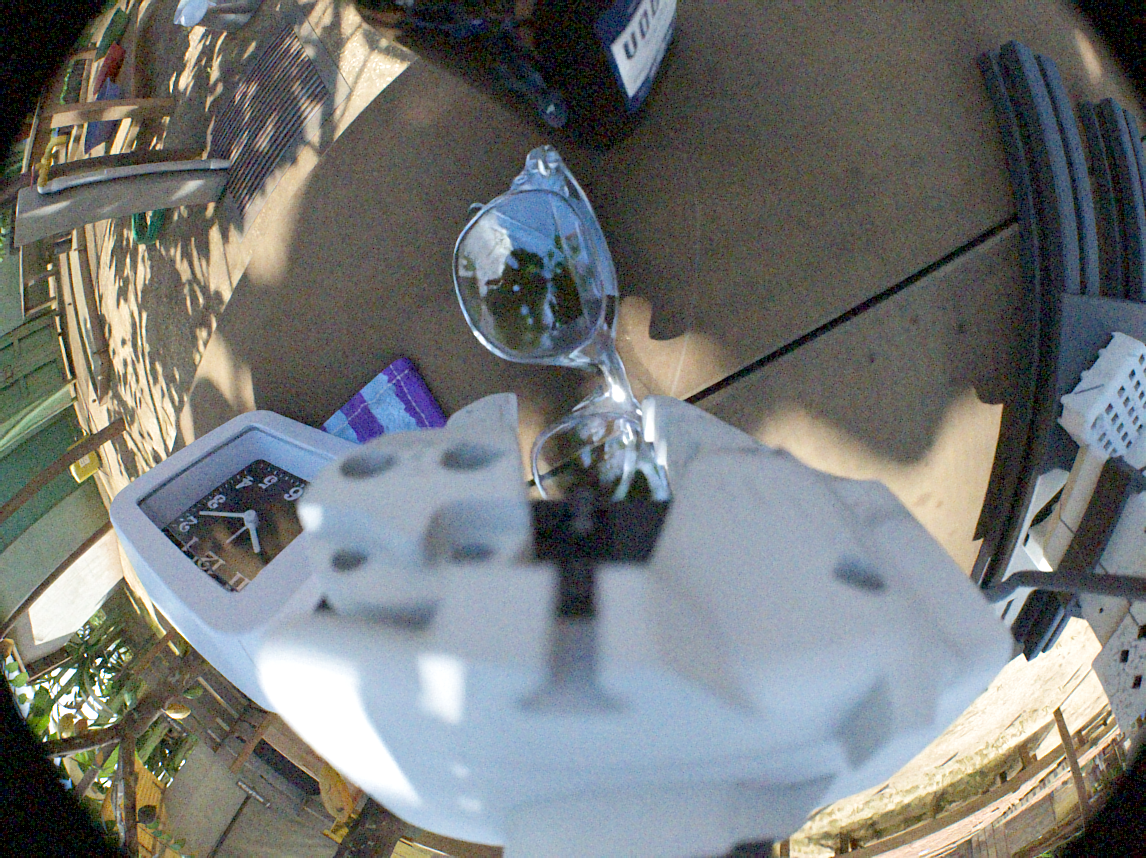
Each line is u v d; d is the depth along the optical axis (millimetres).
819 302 124
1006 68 53
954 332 114
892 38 76
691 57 100
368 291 151
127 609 4880
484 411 92
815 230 116
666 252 128
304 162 718
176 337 1019
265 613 85
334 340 163
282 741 2064
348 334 160
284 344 169
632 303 137
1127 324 56
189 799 1732
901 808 1677
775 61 94
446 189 131
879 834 2108
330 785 608
